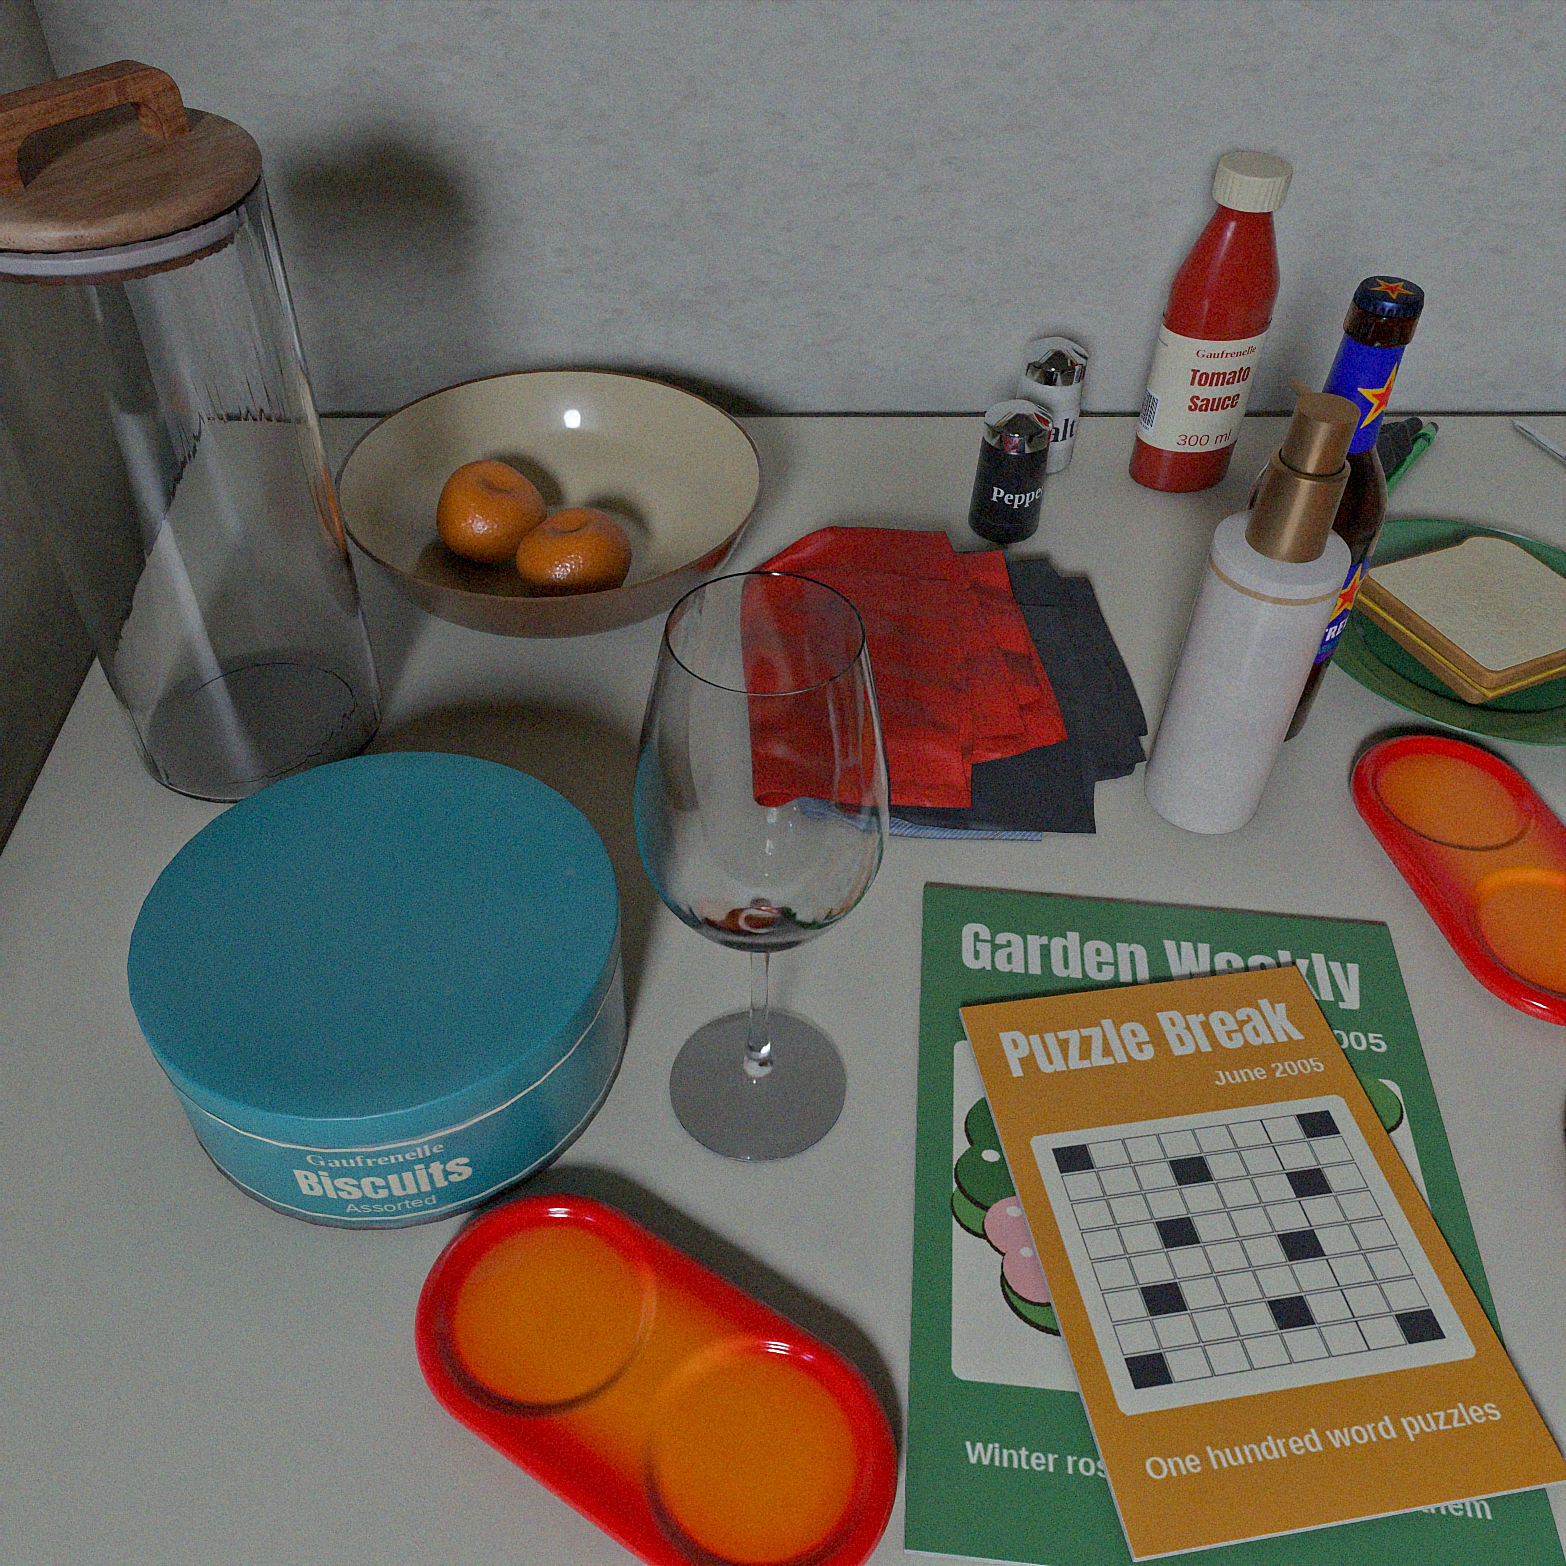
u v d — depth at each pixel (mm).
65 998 576
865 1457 442
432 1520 437
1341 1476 446
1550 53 815
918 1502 441
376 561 692
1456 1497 442
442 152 827
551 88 805
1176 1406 460
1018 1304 488
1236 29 799
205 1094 463
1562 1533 443
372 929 511
